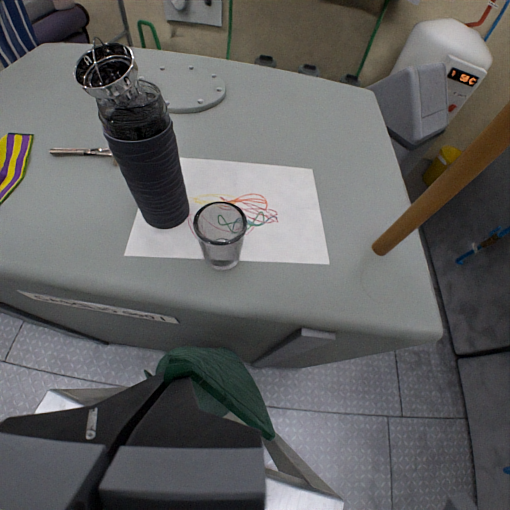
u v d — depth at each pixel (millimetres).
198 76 555
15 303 458
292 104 564
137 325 472
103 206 350
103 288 296
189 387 94
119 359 956
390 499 826
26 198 339
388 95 885
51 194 348
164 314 349
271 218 379
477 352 1048
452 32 942
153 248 326
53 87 493
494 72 1312
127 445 58
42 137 408
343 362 1069
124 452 54
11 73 514
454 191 241
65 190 355
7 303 477
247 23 1322
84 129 430
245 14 1282
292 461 296
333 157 479
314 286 331
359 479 853
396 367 1086
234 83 581
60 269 294
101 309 367
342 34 1314
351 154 494
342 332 325
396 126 925
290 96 583
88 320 507
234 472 51
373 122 577
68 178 368
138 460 52
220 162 427
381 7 1162
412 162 1126
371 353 461
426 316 330
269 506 193
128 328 528
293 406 957
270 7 1239
